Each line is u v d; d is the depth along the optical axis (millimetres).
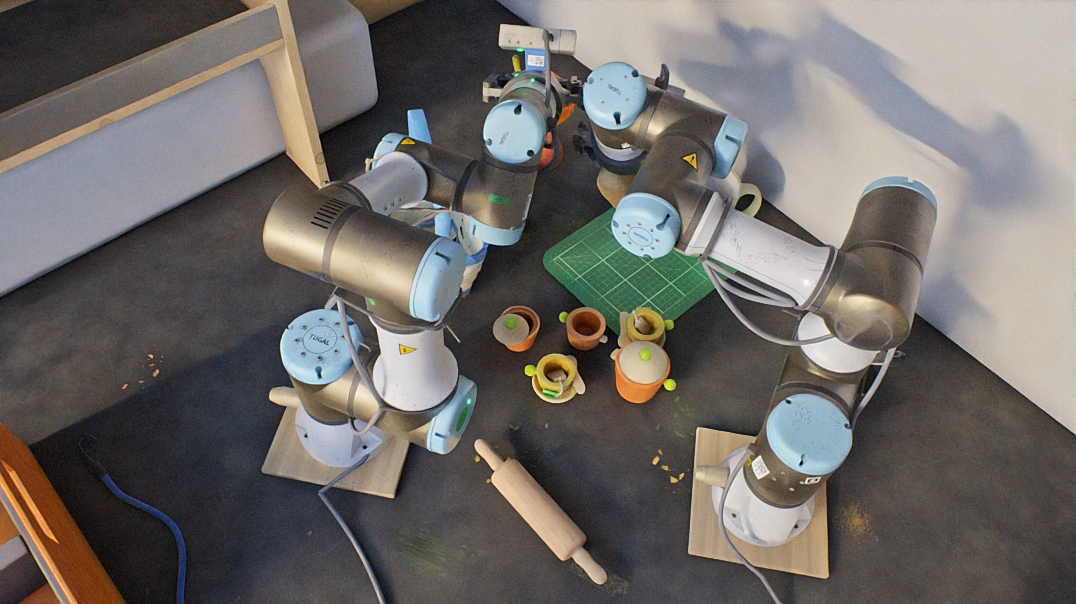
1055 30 844
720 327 1174
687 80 1320
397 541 960
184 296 1149
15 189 1022
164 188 1185
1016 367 1119
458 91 1445
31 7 1047
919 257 703
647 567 960
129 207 1163
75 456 996
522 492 964
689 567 963
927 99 1005
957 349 1177
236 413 1046
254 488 988
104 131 1068
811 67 1116
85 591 760
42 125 888
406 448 1020
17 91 950
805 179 1238
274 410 1052
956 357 1168
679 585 950
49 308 1122
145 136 1105
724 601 942
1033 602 961
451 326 1147
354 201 729
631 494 1014
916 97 1015
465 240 1178
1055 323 1034
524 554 961
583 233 1260
